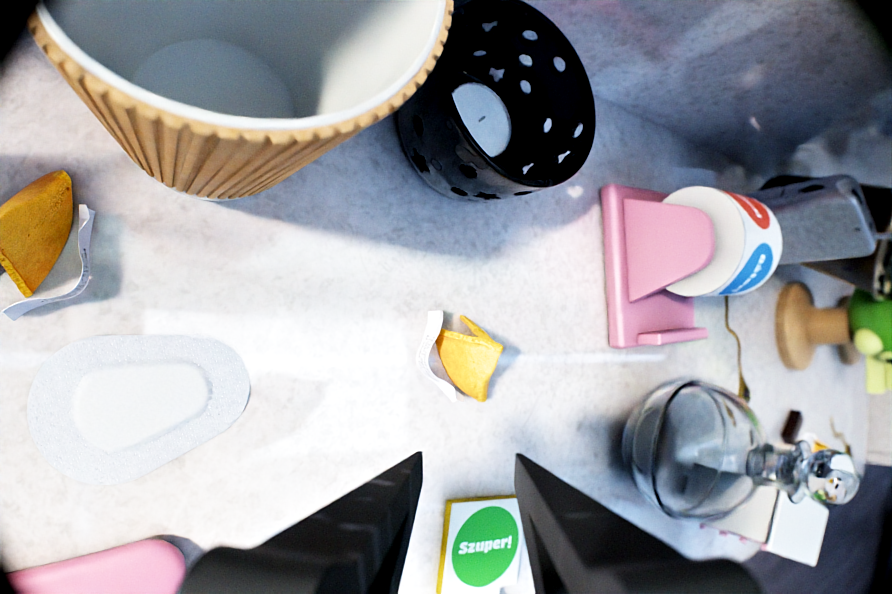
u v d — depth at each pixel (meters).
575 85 0.217
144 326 0.166
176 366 0.169
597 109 0.302
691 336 0.298
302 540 0.078
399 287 0.222
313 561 0.062
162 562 0.156
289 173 0.146
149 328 0.167
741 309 0.395
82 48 0.108
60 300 0.151
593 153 0.297
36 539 0.141
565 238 0.281
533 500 0.105
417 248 0.227
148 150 0.105
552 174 0.215
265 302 0.190
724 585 0.055
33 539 0.140
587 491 0.285
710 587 0.055
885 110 0.269
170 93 0.168
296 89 0.187
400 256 0.222
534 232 0.268
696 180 0.363
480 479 0.243
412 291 0.225
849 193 0.260
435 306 0.232
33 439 0.143
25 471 0.141
